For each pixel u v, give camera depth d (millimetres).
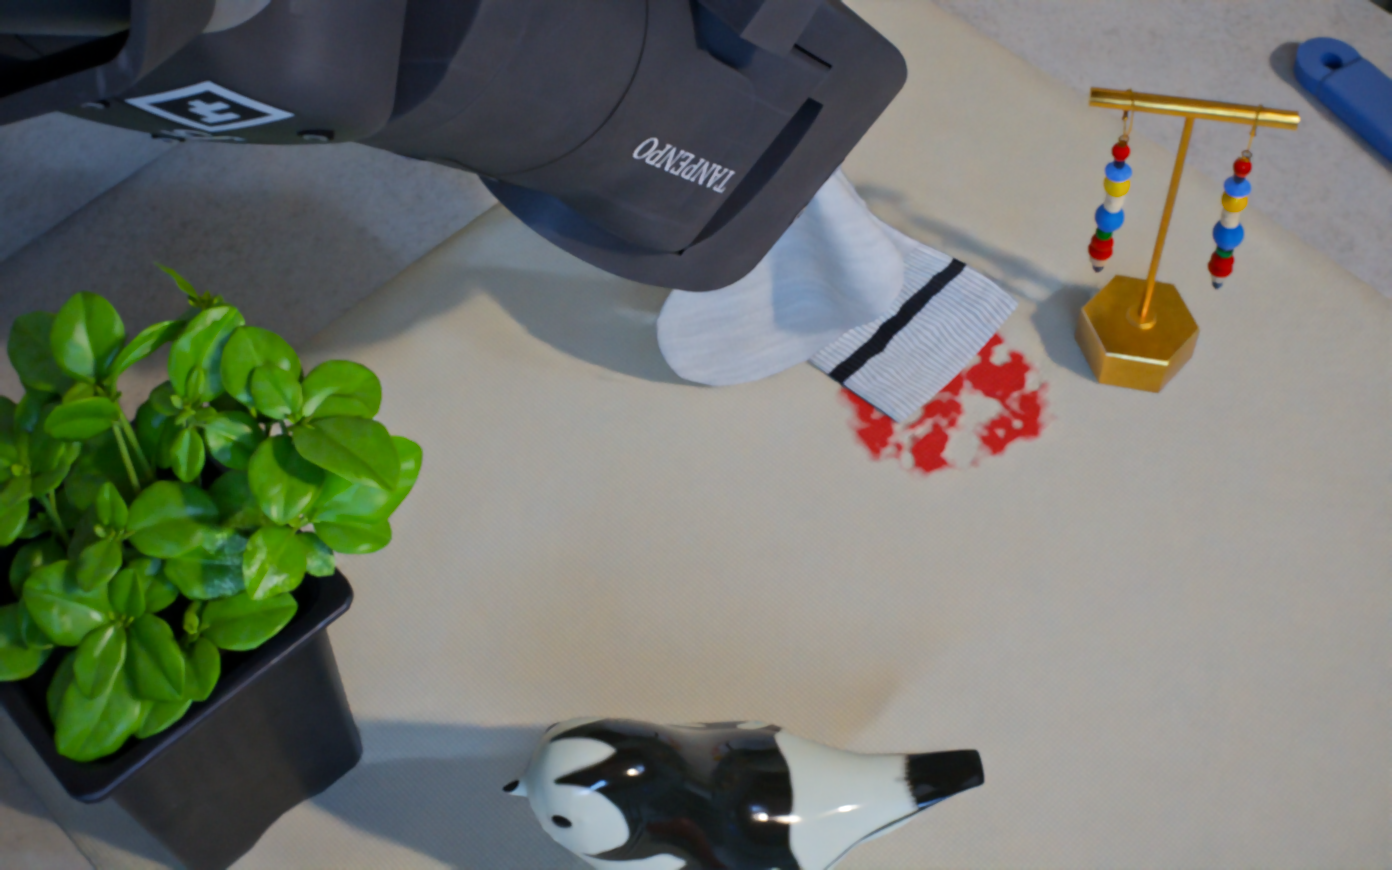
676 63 371
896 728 537
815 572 568
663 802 447
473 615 563
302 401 418
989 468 588
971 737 534
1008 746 532
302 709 484
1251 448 589
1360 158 662
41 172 640
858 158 666
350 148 679
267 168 675
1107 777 525
